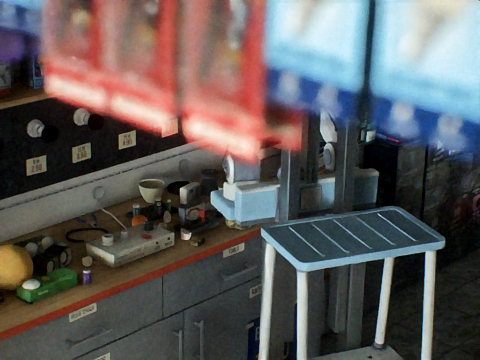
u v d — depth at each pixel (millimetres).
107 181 4053
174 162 4293
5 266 3324
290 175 3369
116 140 4026
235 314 3972
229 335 3979
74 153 3890
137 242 3655
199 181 4368
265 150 4685
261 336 3443
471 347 4941
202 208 3937
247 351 4087
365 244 3189
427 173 5377
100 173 4016
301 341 3163
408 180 5258
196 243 3751
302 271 3095
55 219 3913
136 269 3569
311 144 3436
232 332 3988
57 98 3767
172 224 3938
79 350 3426
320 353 4864
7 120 3635
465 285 5556
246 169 3490
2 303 3320
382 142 5165
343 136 3420
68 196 3930
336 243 3192
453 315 5238
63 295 3379
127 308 3538
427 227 3318
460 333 5066
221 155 4490
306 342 3168
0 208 3712
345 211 3499
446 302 5369
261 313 3573
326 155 3660
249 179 3511
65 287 3415
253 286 4007
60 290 3402
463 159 5605
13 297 3360
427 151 5315
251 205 3439
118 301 3498
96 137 3949
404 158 5176
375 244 3195
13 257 3338
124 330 3556
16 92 3499
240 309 3986
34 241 3746
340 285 3596
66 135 3841
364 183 3583
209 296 3833
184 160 4333
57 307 3301
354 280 3595
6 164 3680
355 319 3655
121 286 3470
